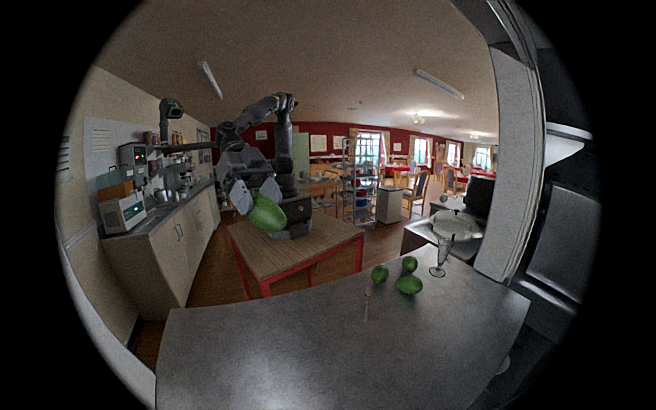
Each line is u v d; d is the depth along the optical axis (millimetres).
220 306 406
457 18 569
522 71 213
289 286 1694
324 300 464
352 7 725
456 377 182
